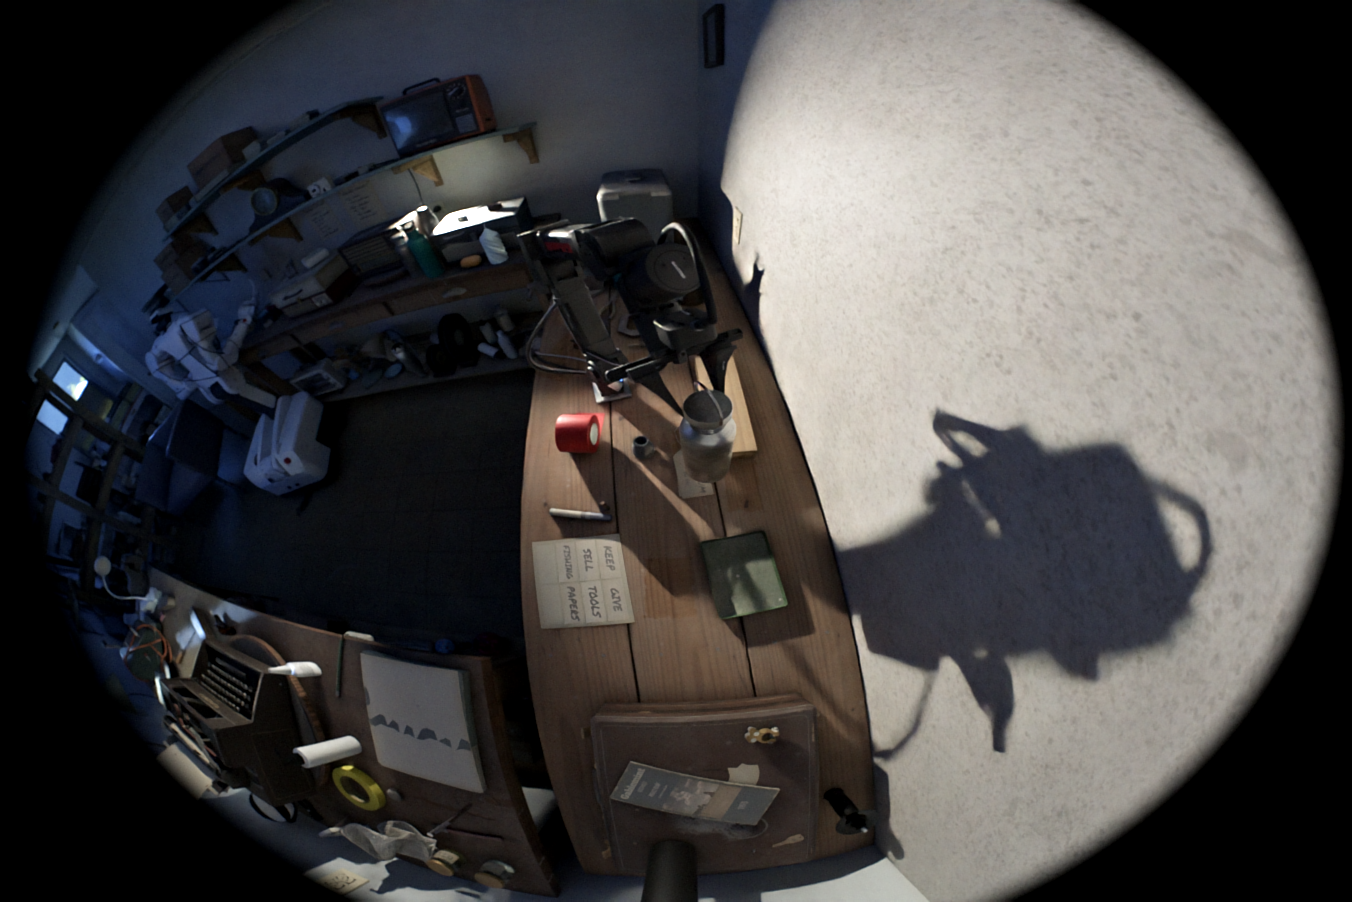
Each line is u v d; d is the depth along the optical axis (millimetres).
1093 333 139
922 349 333
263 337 1001
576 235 354
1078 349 155
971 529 284
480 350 1642
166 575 355
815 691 470
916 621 360
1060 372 175
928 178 228
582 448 691
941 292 280
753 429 775
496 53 524
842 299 475
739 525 657
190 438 1028
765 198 642
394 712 330
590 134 983
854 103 253
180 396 721
